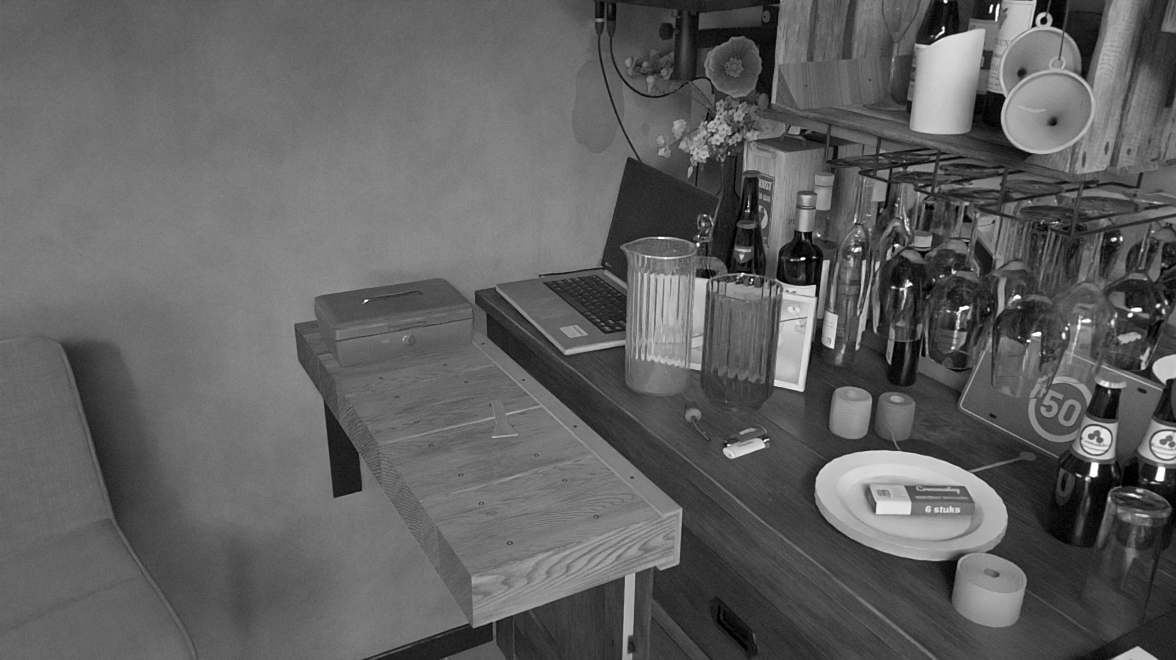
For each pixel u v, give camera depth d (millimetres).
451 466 1353
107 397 1716
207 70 1612
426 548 1281
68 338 1651
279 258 1778
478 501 1272
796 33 1386
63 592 1381
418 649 2241
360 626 2153
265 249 1760
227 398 1822
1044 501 1275
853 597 1093
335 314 1653
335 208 1797
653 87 1927
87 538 1498
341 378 1611
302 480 1958
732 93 1640
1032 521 1231
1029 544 1185
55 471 1485
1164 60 1022
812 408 1512
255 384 1840
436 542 1233
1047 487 1307
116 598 1357
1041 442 1396
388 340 1663
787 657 1266
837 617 1158
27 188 1545
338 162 1770
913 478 1293
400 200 1854
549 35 1886
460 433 1441
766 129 1734
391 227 1864
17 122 1508
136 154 1604
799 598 1218
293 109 1700
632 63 1899
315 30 1673
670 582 1510
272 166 1716
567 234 2063
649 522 1240
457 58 1812
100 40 1524
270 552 1979
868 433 1439
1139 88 1018
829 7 1399
